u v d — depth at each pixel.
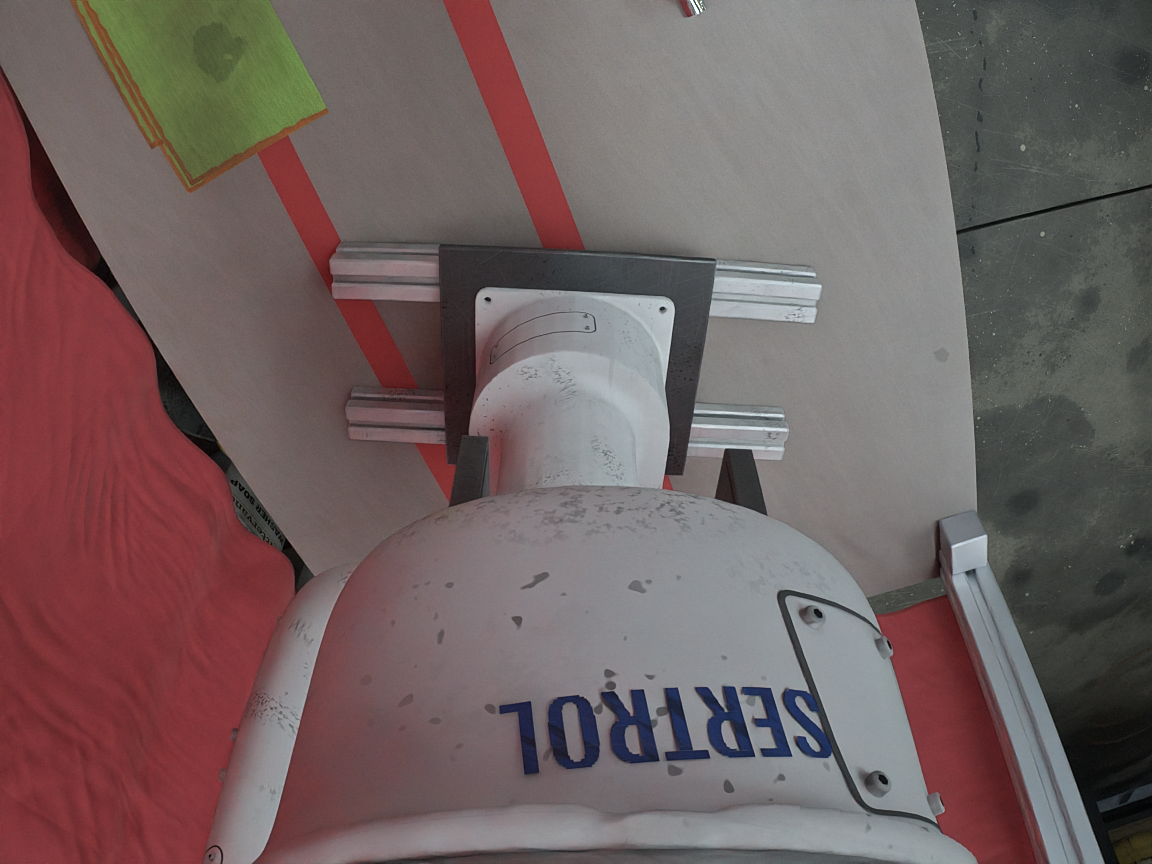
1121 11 1.124
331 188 0.543
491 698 0.075
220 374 0.630
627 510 0.096
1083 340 1.515
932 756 0.651
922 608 0.777
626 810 0.064
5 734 0.395
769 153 0.528
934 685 0.707
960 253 1.417
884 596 1.943
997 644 0.647
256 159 0.529
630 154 0.531
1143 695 2.304
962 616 0.684
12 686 0.411
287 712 0.306
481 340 0.565
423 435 0.626
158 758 0.524
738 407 0.641
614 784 0.066
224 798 0.275
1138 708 2.351
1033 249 1.404
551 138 0.525
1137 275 1.423
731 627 0.083
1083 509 1.788
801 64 0.492
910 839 0.055
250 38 0.475
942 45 1.196
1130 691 2.280
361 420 0.619
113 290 0.663
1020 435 1.657
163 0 0.454
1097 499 1.770
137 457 0.600
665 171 0.538
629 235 0.565
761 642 0.083
